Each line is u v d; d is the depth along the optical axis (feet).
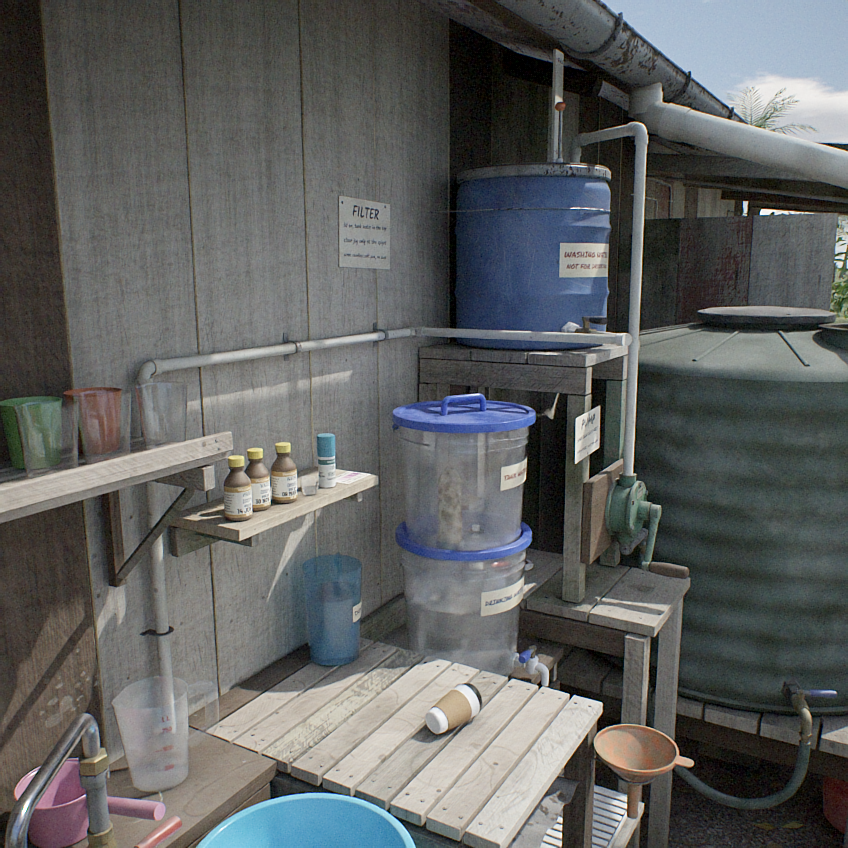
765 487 7.332
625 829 6.262
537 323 6.788
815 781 9.162
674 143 11.579
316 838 4.332
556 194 6.597
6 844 2.587
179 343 4.867
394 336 6.680
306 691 5.437
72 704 4.445
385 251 6.634
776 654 7.559
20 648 4.142
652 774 4.972
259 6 5.169
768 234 10.724
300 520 6.020
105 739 4.666
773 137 6.849
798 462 7.211
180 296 4.840
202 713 5.172
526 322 6.796
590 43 5.915
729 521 7.504
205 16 4.797
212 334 5.089
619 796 6.532
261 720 5.115
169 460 3.787
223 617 5.408
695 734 8.189
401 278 6.899
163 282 4.721
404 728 4.996
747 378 7.191
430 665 5.786
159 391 4.769
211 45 4.858
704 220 11.100
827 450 7.136
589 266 6.839
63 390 4.222
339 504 6.427
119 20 4.297
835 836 8.291
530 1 4.983
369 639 6.804
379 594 7.061
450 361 7.053
